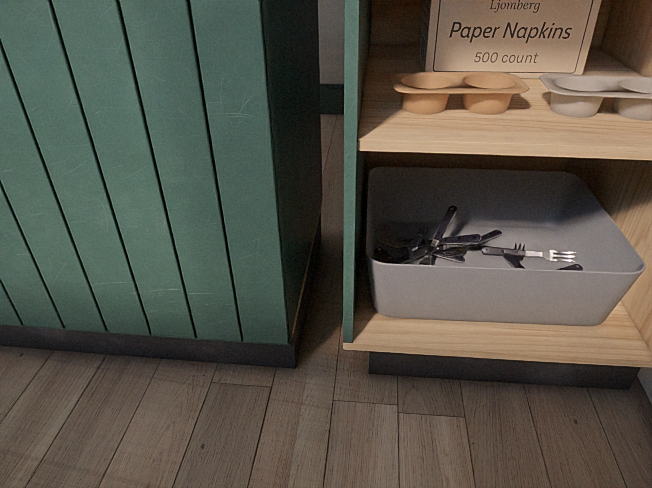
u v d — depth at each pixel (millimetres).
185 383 977
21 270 874
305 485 798
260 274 819
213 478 809
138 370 1007
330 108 2250
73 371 1006
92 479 809
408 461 830
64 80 658
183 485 800
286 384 972
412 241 1076
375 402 933
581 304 881
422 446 853
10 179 761
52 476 814
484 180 1171
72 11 604
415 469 817
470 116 752
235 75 631
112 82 653
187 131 683
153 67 636
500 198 1188
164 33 609
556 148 660
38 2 602
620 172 1007
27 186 766
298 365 1012
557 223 1185
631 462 816
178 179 730
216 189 734
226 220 763
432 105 750
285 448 854
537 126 714
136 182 740
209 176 721
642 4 938
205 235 784
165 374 997
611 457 826
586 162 1175
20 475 815
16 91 676
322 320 1123
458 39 888
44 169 745
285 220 806
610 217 970
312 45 1029
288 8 746
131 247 815
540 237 1172
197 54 628
